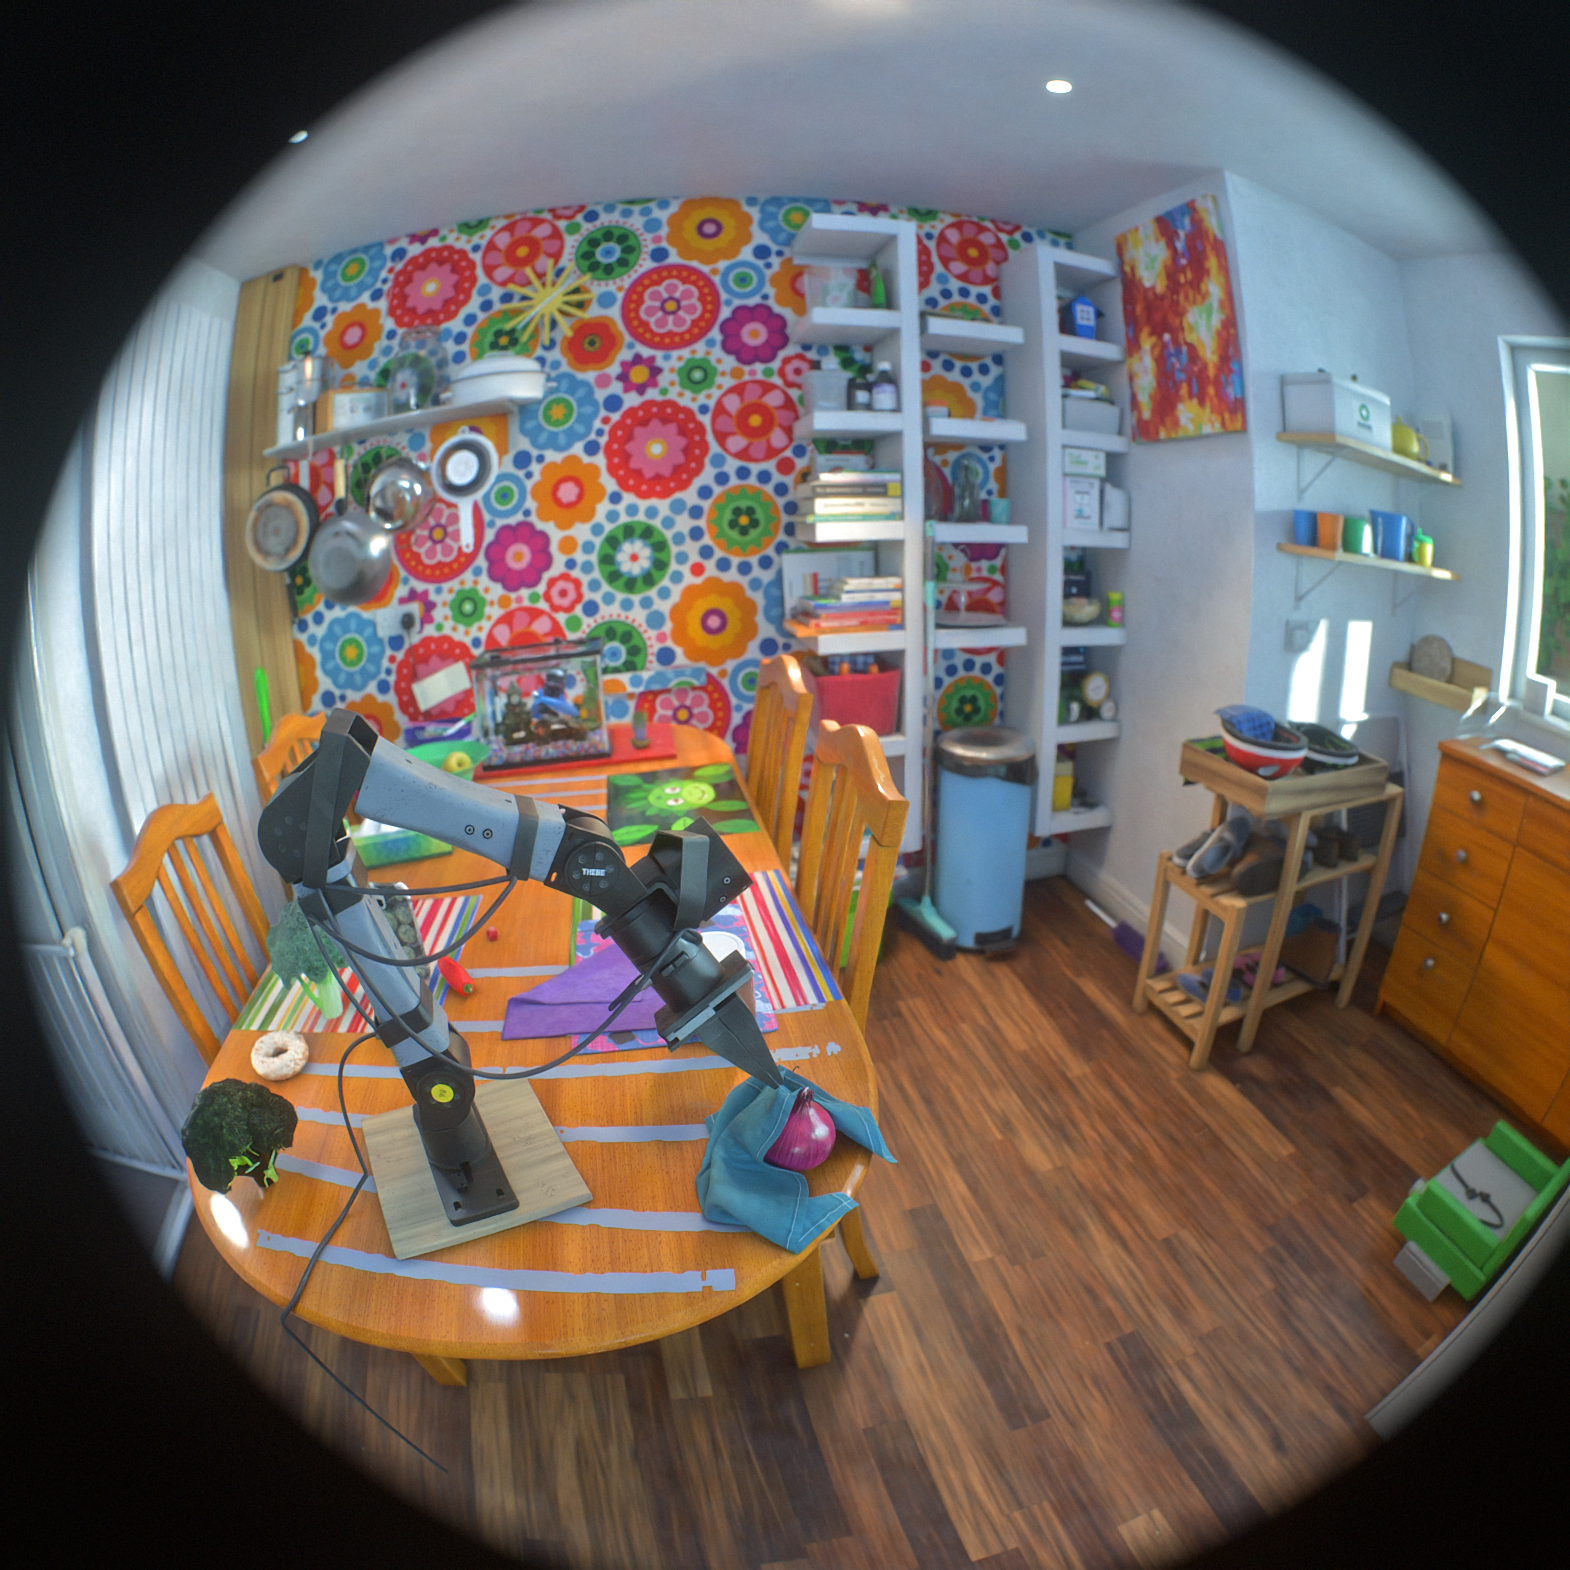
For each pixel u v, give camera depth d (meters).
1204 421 1.756
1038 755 2.433
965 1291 1.225
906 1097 1.792
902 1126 1.694
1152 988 1.980
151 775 1.245
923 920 2.438
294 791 0.460
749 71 1.088
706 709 2.375
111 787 1.123
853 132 1.442
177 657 1.373
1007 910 2.379
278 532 1.613
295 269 1.470
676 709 2.349
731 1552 0.665
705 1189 0.643
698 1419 0.935
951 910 2.399
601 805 1.597
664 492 2.130
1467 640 1.786
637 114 1.228
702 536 2.203
